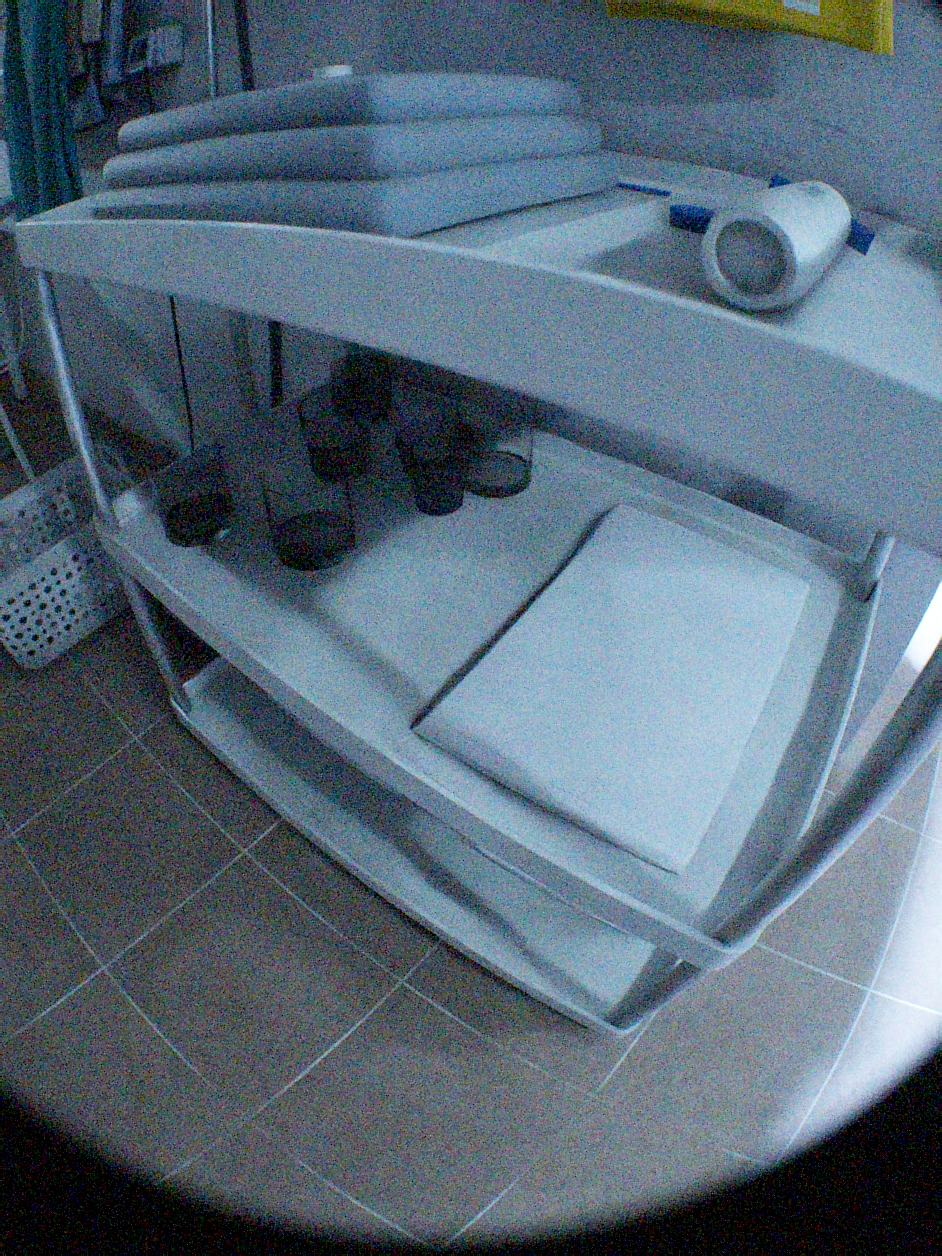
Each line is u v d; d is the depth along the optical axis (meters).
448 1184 0.484
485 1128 0.559
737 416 0.184
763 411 0.177
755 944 0.741
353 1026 0.691
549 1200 0.452
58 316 0.580
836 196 0.342
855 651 0.555
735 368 0.177
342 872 0.895
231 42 0.853
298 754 0.890
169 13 0.893
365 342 0.274
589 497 0.777
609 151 0.587
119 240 0.370
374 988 0.741
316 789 0.844
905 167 0.423
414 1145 0.538
